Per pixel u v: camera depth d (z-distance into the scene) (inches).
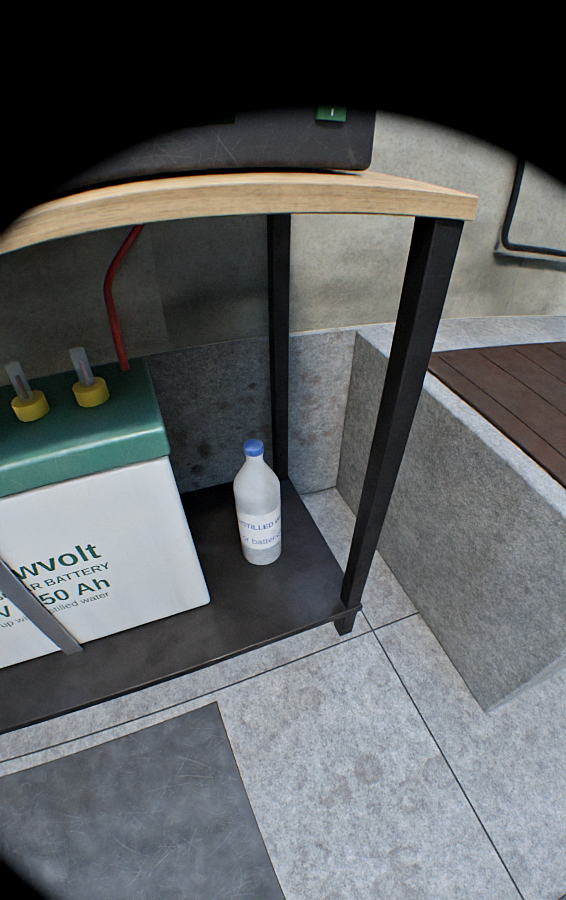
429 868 22.32
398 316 13.73
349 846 23.08
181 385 28.47
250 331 27.73
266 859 22.23
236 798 24.40
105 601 23.49
